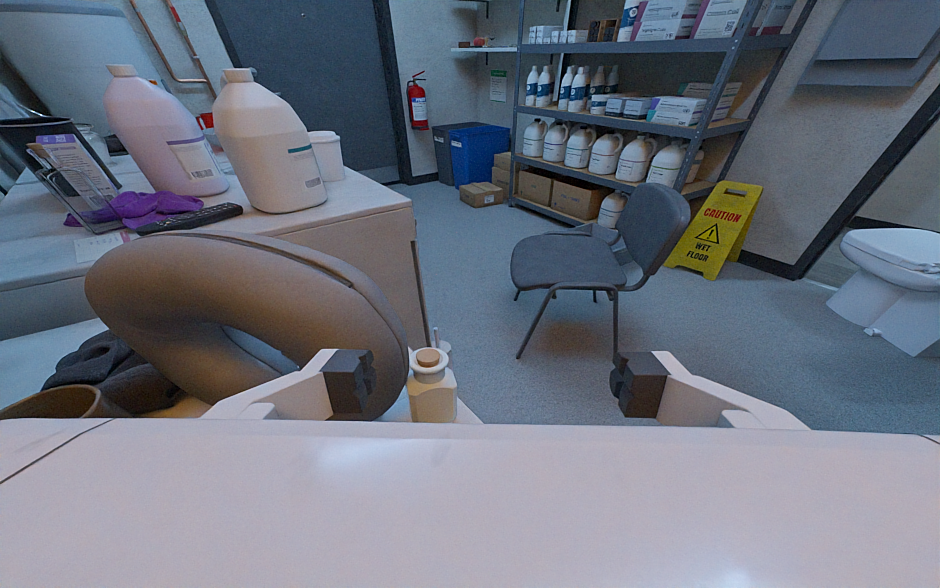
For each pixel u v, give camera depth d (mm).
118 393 454
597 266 1562
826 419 1430
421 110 3302
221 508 53
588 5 2479
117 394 454
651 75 2359
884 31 1532
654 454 62
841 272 2315
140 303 315
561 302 2091
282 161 761
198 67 2536
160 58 2428
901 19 1491
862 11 1553
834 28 1624
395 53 3071
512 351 1766
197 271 286
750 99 2034
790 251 2195
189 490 56
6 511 55
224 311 294
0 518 54
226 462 61
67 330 627
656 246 1327
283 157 758
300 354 310
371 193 936
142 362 532
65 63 1856
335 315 293
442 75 3379
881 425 1410
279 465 61
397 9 2917
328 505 53
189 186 900
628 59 2424
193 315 317
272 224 782
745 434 67
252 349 433
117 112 781
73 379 477
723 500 53
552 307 2053
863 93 1729
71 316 677
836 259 2451
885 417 1439
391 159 3729
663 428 69
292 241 803
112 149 1310
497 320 1965
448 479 57
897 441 65
